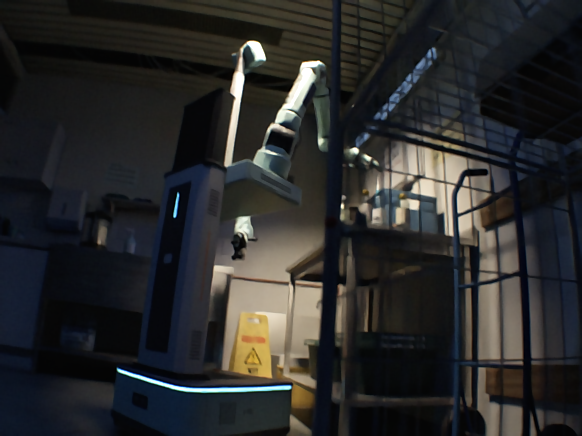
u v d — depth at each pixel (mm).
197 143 1512
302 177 3765
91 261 2545
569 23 546
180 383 1111
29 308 2413
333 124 885
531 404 956
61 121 3387
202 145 1484
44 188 3128
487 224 1547
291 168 3767
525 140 320
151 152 3502
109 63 3514
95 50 3328
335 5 1005
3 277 2423
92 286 2501
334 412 2283
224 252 3388
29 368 2356
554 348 1125
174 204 1457
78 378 2456
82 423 1350
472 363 1246
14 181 3007
